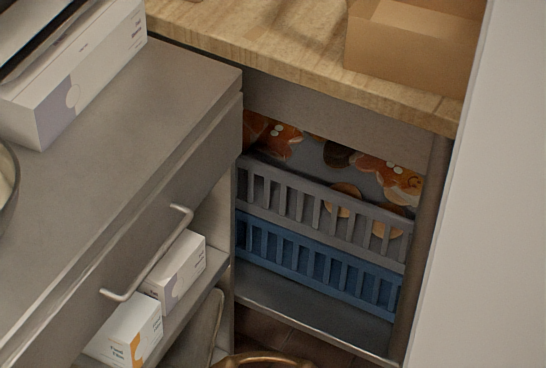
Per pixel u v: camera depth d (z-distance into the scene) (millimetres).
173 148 1359
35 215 1260
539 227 899
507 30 778
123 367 1589
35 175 1311
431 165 1530
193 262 1696
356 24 1423
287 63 1499
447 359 1093
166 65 1483
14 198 1157
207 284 1735
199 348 1940
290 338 2228
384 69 1460
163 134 1375
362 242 1923
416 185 1956
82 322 1274
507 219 911
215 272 1754
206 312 1904
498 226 922
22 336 1157
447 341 1072
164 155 1346
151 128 1383
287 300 2015
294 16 1580
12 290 1174
